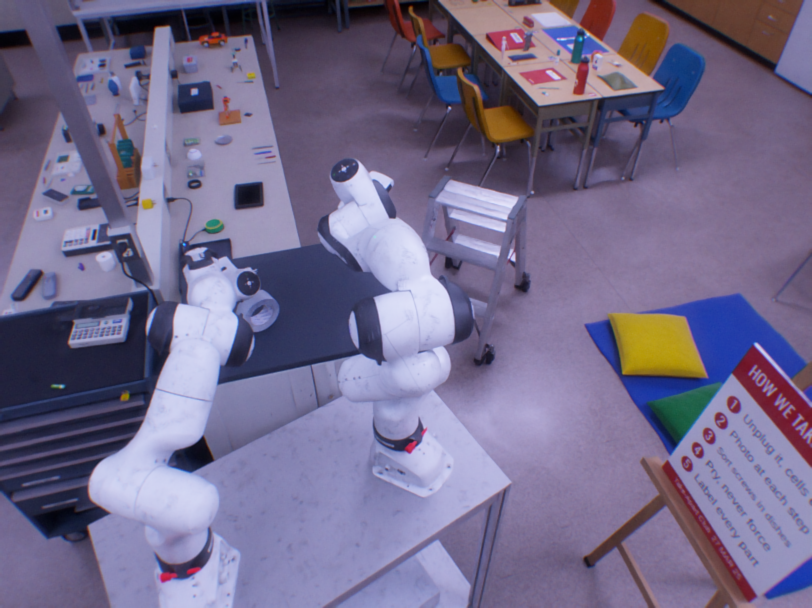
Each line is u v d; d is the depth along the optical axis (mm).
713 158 4538
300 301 1973
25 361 1888
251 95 3610
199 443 2421
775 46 5545
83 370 1862
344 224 1302
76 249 2494
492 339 3194
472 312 1024
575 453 2693
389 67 5739
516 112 4112
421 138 4746
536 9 4900
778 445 1423
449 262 3560
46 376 1844
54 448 1899
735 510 1568
